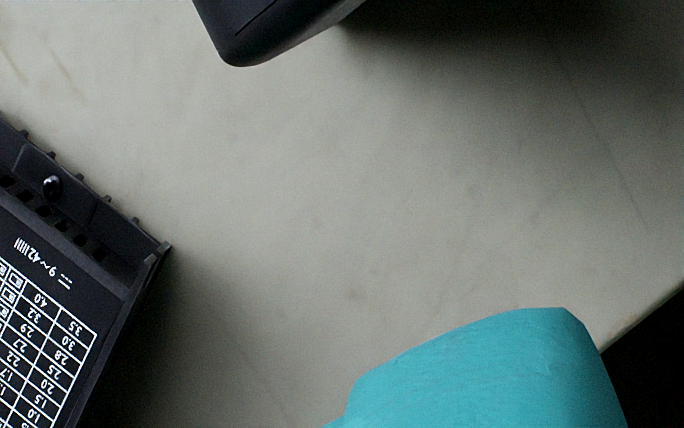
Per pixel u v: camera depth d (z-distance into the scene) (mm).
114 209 386
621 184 388
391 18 387
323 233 393
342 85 389
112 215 386
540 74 386
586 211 389
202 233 394
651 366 970
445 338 58
